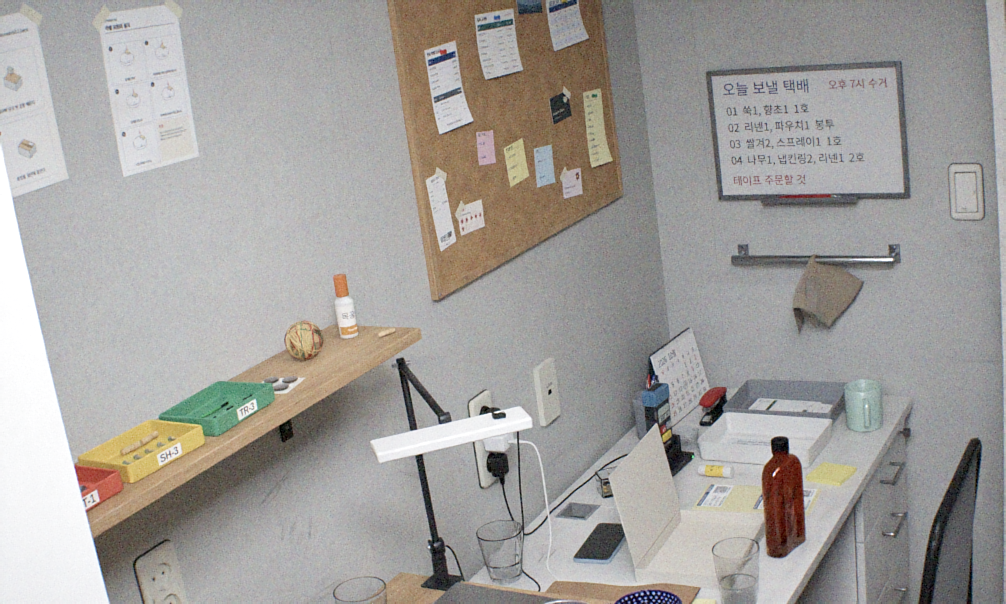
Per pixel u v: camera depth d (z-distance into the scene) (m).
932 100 2.768
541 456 2.676
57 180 1.565
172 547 1.740
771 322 3.108
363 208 2.128
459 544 2.406
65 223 1.581
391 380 2.207
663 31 3.014
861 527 2.689
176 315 1.758
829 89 2.859
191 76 1.770
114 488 1.473
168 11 1.724
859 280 2.958
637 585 2.303
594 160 2.829
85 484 1.511
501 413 1.834
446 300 2.352
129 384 1.683
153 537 1.722
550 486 2.713
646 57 3.054
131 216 1.680
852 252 2.960
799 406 2.981
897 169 2.840
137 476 1.506
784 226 3.020
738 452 2.738
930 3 2.706
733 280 3.122
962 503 2.220
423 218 2.265
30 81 1.522
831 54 2.844
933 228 2.853
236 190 1.859
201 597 1.805
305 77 1.988
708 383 3.237
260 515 1.917
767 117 2.947
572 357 2.788
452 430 1.812
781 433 2.857
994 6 2.272
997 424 2.913
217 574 1.834
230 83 1.840
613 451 2.908
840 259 2.912
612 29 2.933
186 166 1.768
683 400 3.052
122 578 1.672
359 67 2.109
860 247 2.947
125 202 1.670
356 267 2.115
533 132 2.598
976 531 3.013
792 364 3.114
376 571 2.177
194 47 1.773
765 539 2.402
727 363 3.195
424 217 2.263
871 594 2.774
